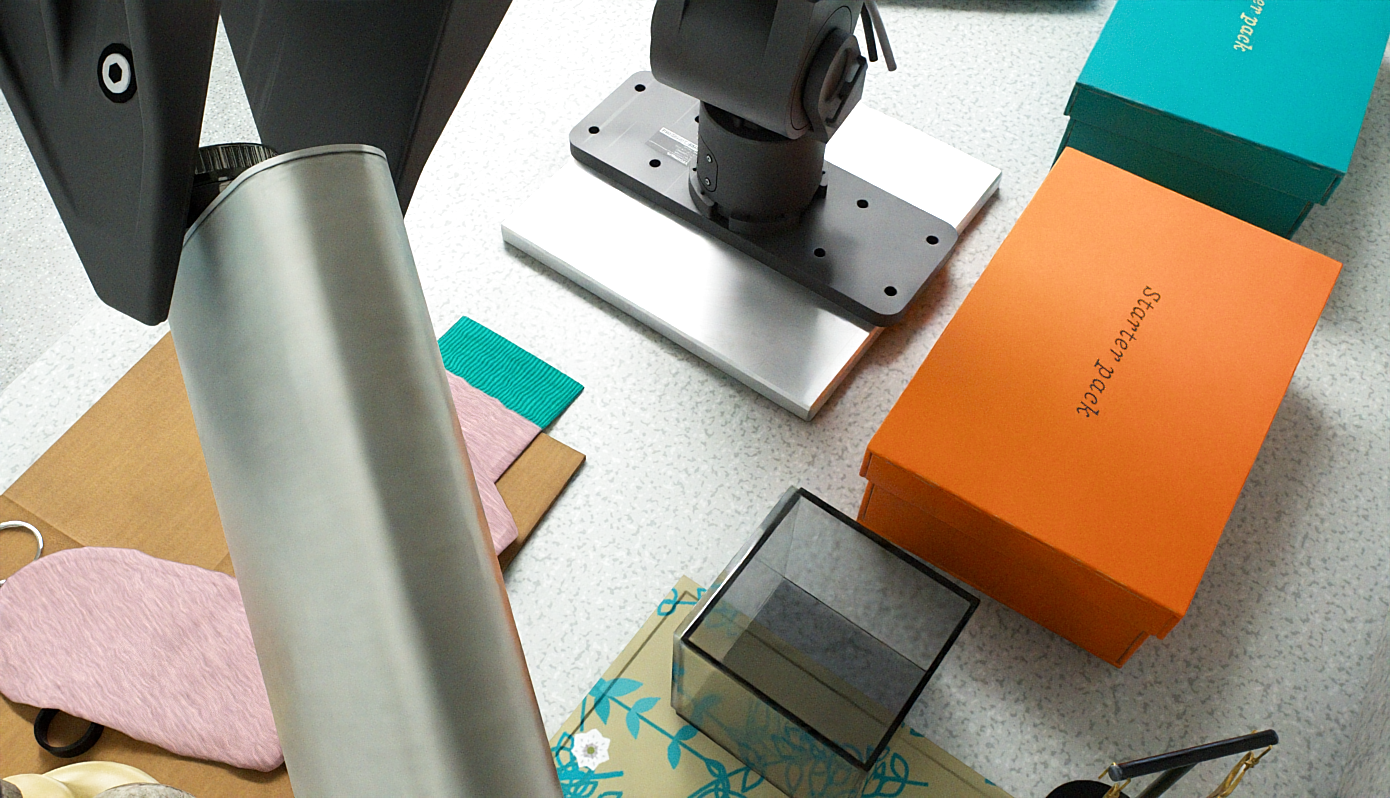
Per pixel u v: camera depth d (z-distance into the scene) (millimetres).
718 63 495
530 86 684
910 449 475
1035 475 468
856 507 534
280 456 165
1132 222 541
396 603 153
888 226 597
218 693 478
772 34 477
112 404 558
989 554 487
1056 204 547
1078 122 615
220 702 476
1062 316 512
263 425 168
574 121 669
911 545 517
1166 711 483
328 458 156
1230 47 607
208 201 186
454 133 663
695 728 477
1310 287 521
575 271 595
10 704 478
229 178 190
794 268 583
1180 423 482
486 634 156
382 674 154
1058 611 488
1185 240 536
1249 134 573
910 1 727
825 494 538
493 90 682
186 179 171
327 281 155
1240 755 473
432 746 152
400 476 154
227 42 2049
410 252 165
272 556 175
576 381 569
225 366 175
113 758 467
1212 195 608
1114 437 478
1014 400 488
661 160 621
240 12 225
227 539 206
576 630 501
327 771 174
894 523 512
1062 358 499
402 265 162
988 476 468
